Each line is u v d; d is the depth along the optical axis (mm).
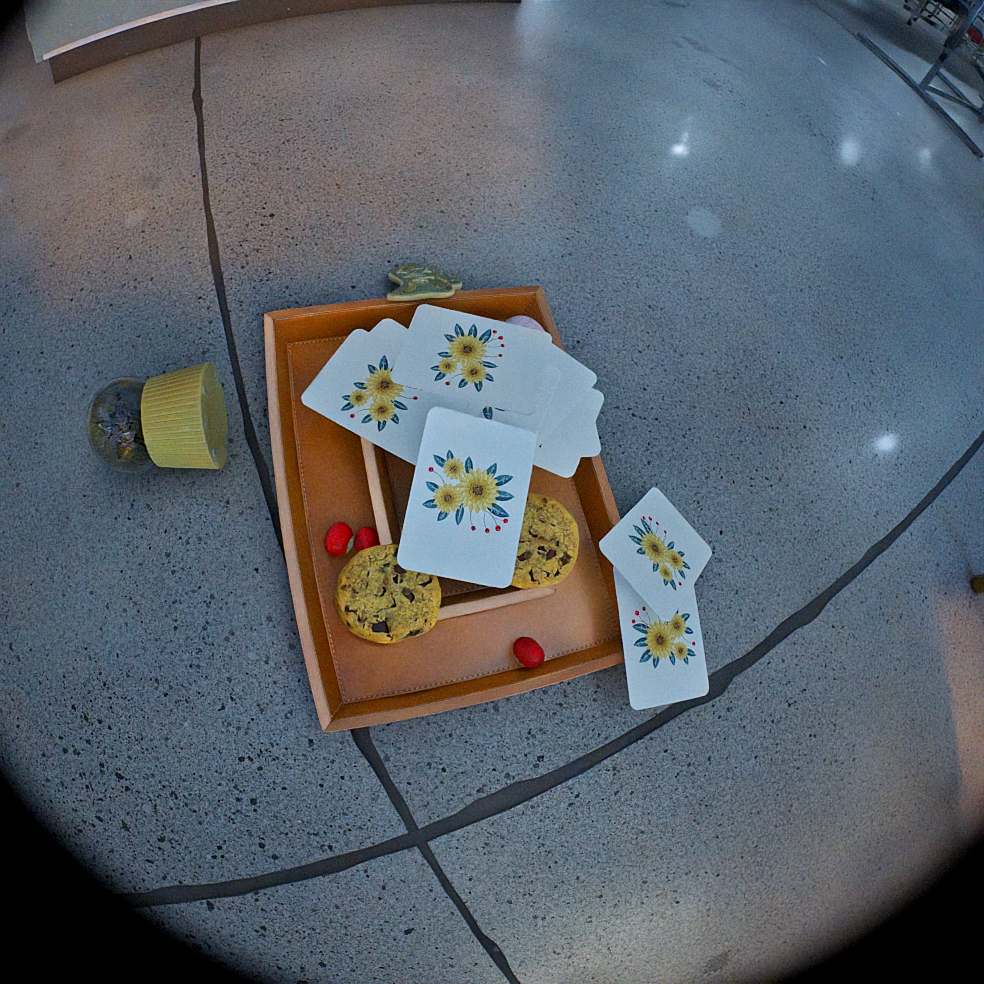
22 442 471
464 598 499
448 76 936
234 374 583
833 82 1539
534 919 382
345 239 702
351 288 669
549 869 415
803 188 1053
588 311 735
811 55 1633
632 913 398
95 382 531
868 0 3564
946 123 1944
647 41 1230
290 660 465
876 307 926
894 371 855
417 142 823
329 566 510
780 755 513
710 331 773
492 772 457
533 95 960
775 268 885
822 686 563
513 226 777
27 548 424
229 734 413
